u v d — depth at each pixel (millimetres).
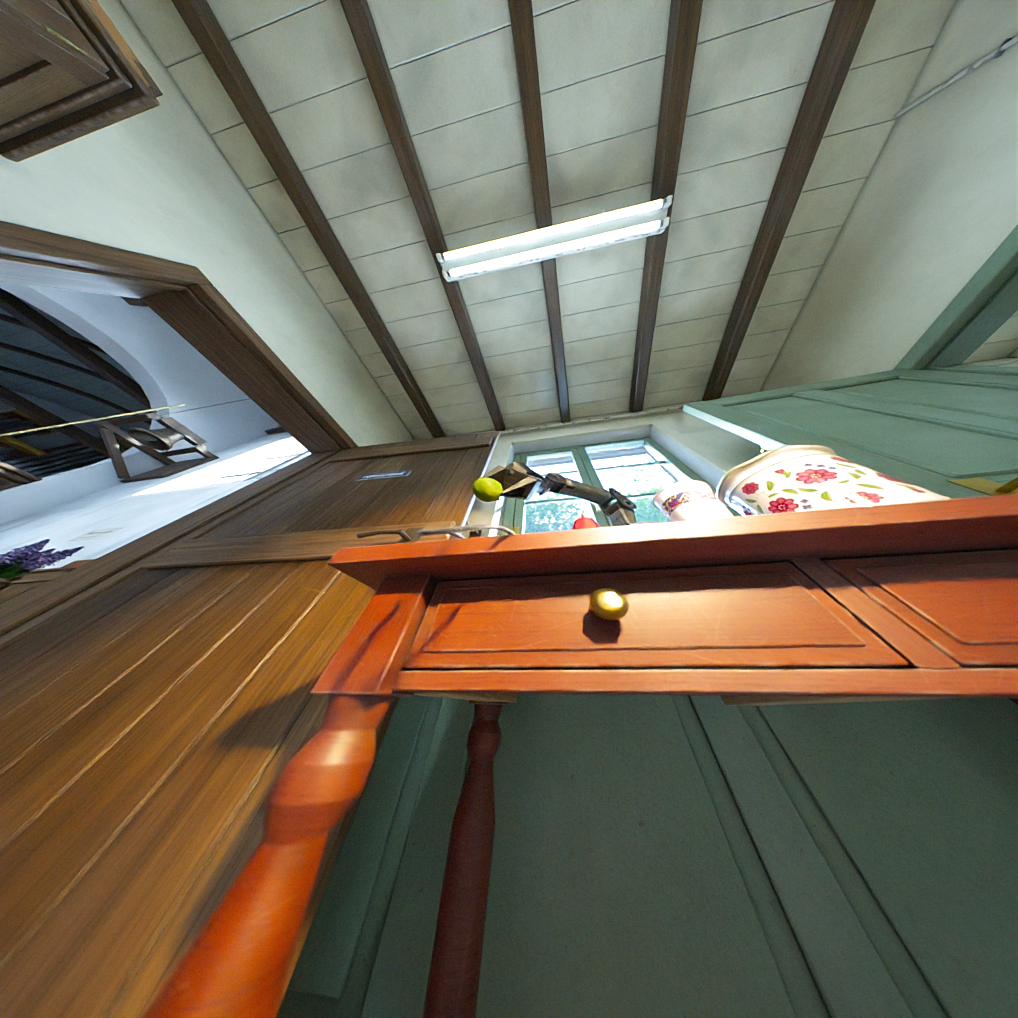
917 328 1158
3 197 664
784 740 420
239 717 374
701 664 182
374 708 191
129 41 953
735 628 196
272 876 129
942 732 401
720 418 1083
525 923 322
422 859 373
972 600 187
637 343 1764
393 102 1040
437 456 1272
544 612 233
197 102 1106
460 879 286
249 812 289
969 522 196
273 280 1346
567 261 1479
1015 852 311
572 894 333
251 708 382
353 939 331
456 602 259
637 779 409
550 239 1309
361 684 192
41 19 477
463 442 1366
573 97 1084
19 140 641
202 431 3687
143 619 570
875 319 1293
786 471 331
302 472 1360
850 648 176
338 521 836
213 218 1124
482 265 1362
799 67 1027
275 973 114
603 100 1088
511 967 300
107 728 384
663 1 935
